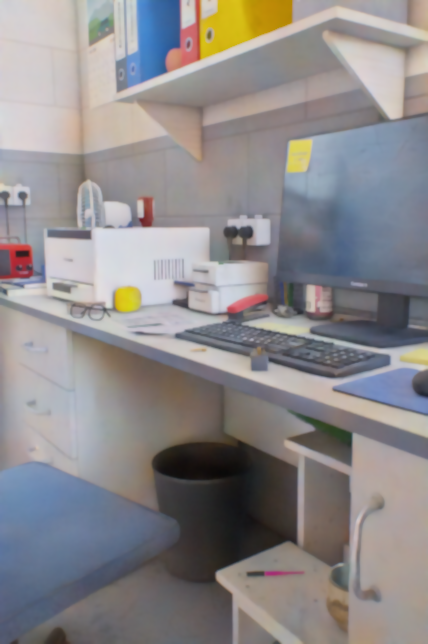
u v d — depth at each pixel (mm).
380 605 786
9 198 2609
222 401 1942
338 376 914
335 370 920
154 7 1766
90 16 2611
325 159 1296
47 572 906
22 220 2704
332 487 1390
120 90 1869
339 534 1425
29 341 1831
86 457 1682
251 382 923
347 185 1243
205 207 2058
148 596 1597
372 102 1340
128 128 2447
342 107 1526
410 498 729
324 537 1395
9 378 2135
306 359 978
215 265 1538
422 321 1392
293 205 1383
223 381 984
